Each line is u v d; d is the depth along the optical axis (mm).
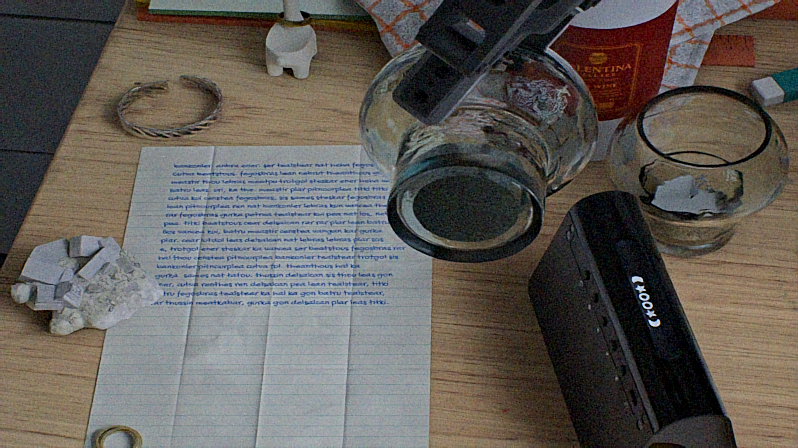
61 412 778
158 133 898
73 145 903
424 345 797
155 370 793
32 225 863
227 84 932
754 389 772
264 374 788
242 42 957
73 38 1252
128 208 868
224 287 827
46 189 880
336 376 786
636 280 715
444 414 769
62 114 1352
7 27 1252
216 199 870
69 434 769
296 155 890
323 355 795
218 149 895
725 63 924
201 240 850
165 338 806
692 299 811
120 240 853
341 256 838
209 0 958
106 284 804
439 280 825
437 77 540
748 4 917
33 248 851
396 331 803
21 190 1479
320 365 791
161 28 968
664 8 768
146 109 921
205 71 940
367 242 844
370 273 830
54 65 1289
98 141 904
